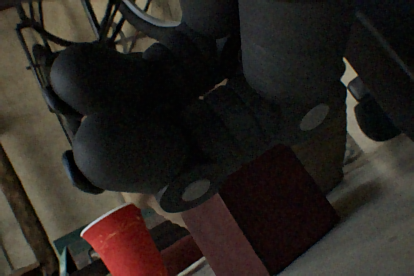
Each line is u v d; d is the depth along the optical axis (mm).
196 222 207
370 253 104
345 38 73
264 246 156
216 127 84
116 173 70
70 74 80
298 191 173
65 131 1990
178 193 86
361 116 450
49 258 1696
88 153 70
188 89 97
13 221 1916
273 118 85
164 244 1039
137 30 1180
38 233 1727
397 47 112
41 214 1989
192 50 95
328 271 113
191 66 95
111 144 69
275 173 174
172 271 696
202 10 88
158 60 95
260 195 167
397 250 93
